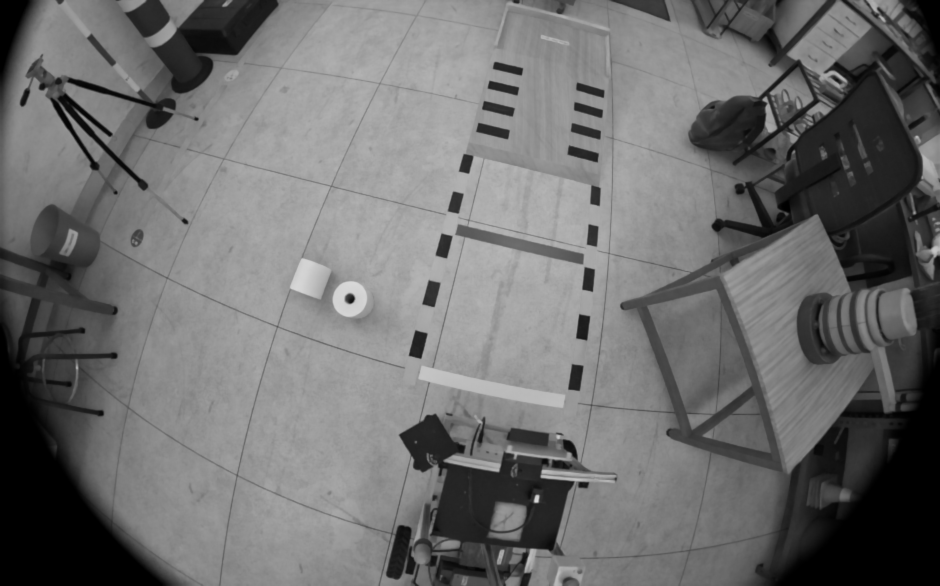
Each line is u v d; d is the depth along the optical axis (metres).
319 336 1.064
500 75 1.516
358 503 0.846
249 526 0.747
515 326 1.138
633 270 1.255
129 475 0.715
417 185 1.330
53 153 0.871
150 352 0.942
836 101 1.001
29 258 0.762
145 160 1.269
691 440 0.857
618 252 1.281
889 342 0.410
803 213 0.940
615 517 0.867
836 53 1.617
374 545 0.786
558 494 0.630
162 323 0.996
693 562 0.764
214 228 1.178
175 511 0.705
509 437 0.622
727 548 0.776
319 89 1.498
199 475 0.792
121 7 0.931
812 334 0.588
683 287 0.834
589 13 1.935
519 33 1.623
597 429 1.004
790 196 0.944
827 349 0.560
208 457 0.828
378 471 0.900
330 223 1.235
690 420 1.019
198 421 0.876
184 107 1.411
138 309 0.999
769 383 0.580
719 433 0.995
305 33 1.665
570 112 1.483
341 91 1.501
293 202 1.255
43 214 0.837
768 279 0.689
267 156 1.330
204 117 1.392
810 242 0.748
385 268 1.184
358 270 1.172
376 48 1.636
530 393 1.046
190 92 1.453
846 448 0.802
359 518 0.823
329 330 1.076
